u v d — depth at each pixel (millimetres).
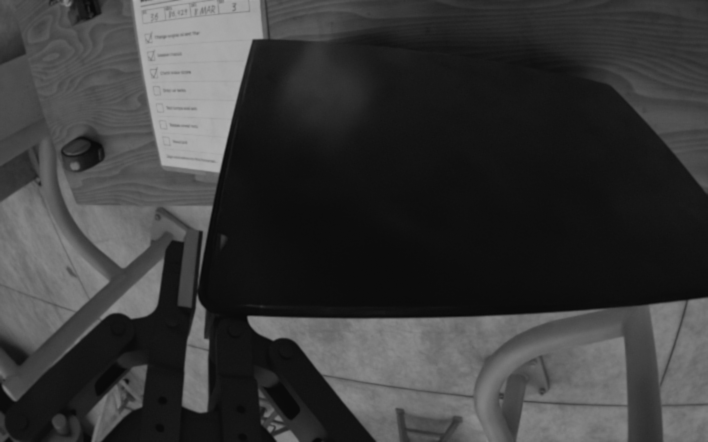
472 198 220
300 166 223
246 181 210
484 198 221
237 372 148
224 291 164
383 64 323
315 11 501
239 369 149
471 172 236
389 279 177
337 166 226
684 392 1461
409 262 185
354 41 504
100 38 638
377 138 248
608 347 1512
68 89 723
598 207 229
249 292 165
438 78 317
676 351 1398
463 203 216
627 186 250
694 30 347
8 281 3540
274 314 161
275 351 158
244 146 230
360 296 170
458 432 2054
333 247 186
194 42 575
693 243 218
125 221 2214
